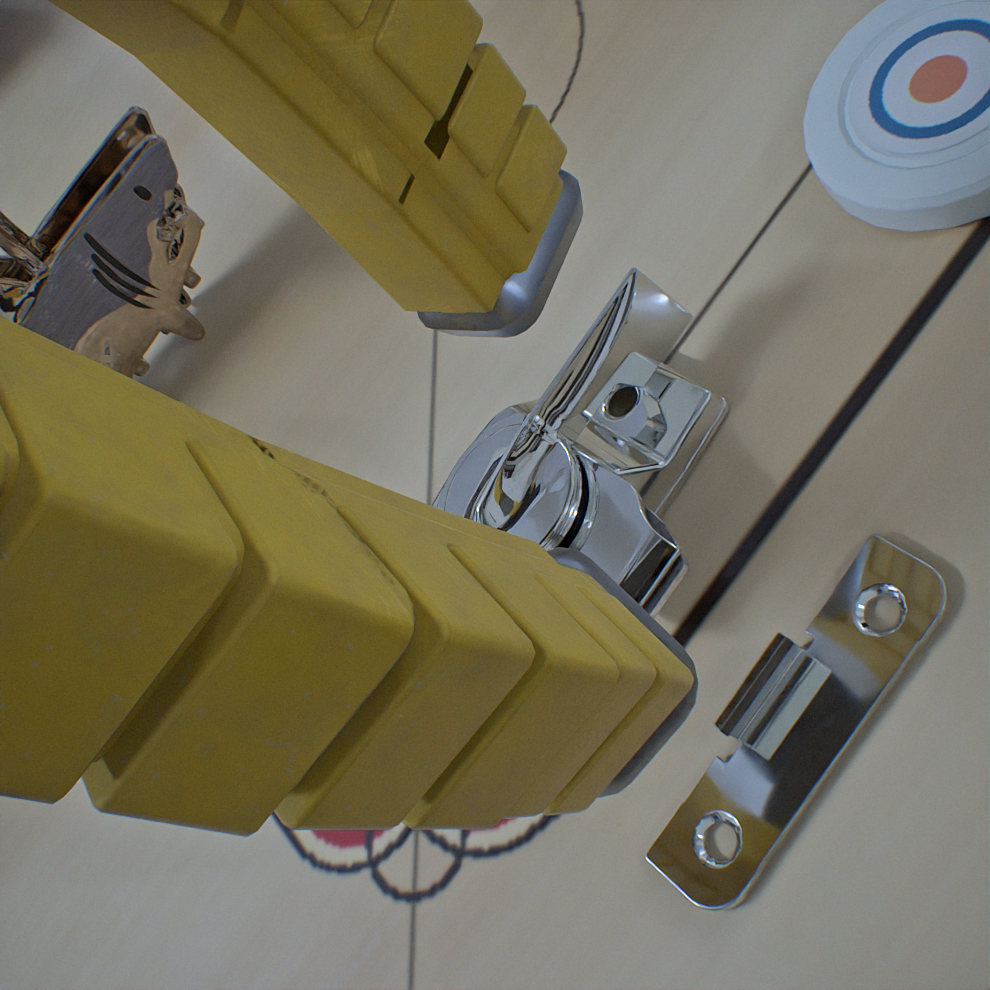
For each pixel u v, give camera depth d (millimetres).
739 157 203
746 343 187
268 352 255
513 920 172
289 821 78
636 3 232
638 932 161
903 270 177
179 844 215
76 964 218
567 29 241
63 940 222
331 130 117
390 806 84
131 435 66
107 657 61
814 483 172
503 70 132
